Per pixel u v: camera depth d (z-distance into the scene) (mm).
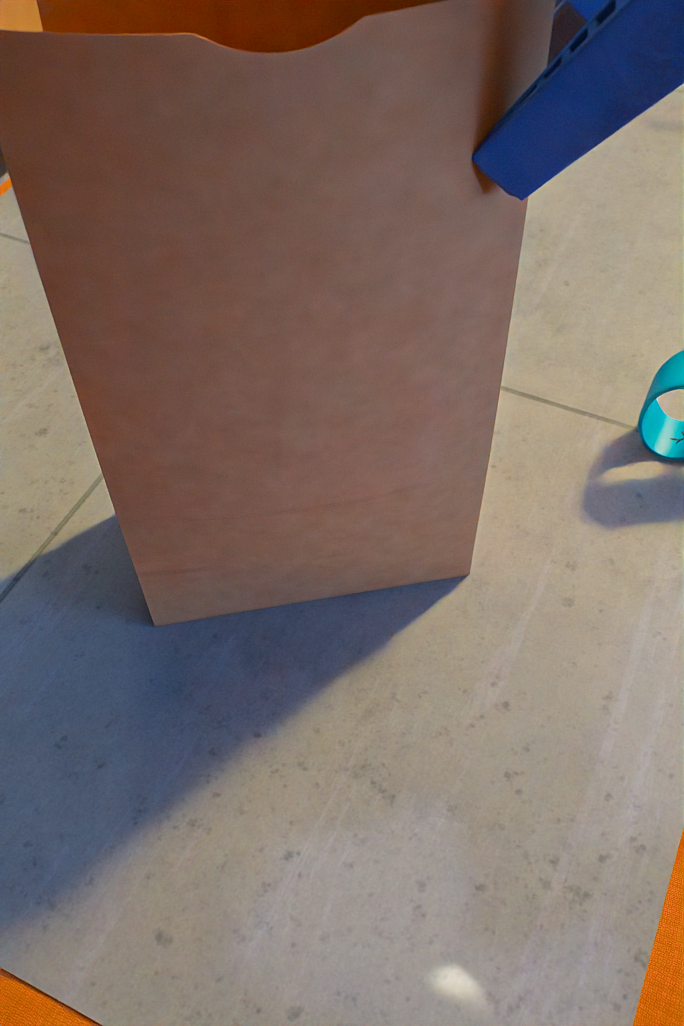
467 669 432
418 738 412
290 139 257
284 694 426
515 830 386
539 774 401
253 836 386
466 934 362
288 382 329
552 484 500
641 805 392
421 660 436
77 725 417
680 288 599
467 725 415
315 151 262
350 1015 345
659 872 375
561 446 517
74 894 373
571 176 678
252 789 398
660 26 235
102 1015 346
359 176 272
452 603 455
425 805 393
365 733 413
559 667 433
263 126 253
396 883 374
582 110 259
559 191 667
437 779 400
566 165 275
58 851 383
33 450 519
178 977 353
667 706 420
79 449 520
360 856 380
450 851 381
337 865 378
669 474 504
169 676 432
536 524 484
